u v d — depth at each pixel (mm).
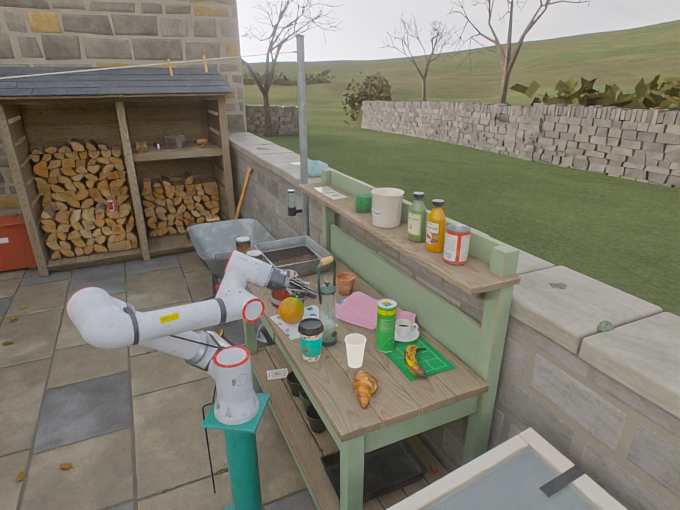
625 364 1045
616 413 1116
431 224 1451
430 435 1968
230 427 1427
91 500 2011
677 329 1175
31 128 4373
